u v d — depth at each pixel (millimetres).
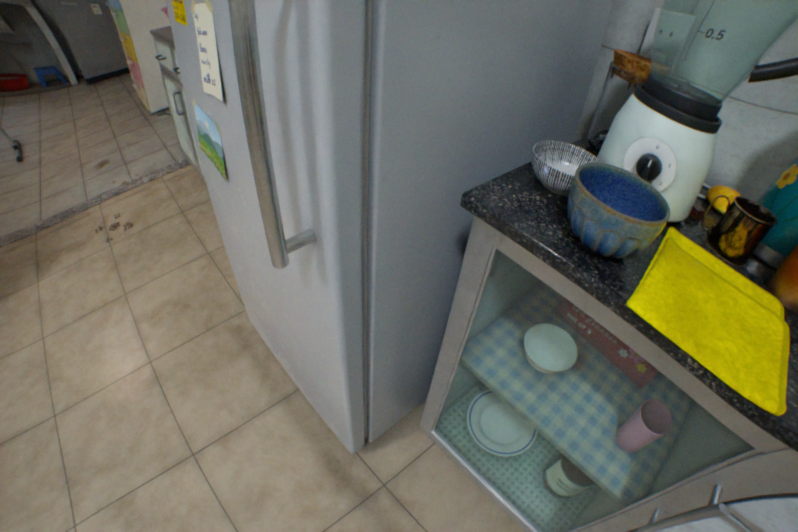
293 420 1093
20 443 911
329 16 274
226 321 1330
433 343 876
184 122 1704
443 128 456
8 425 944
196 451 989
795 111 451
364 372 745
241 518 874
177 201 1835
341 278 498
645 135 406
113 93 3201
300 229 505
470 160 538
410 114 405
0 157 2206
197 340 1262
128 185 1934
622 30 582
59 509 807
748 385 275
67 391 1050
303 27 293
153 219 1724
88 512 811
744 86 477
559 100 614
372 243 505
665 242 425
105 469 899
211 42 468
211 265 1524
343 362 642
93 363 1142
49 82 3490
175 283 1440
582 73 614
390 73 352
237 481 945
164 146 2281
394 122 397
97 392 1068
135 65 2404
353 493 955
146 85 2506
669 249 406
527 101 547
